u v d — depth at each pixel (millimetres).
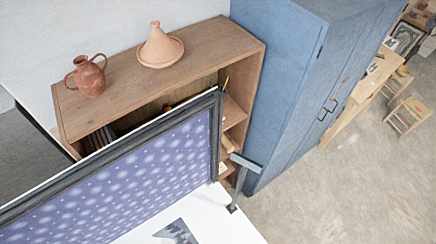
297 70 827
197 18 945
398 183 2117
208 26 916
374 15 802
